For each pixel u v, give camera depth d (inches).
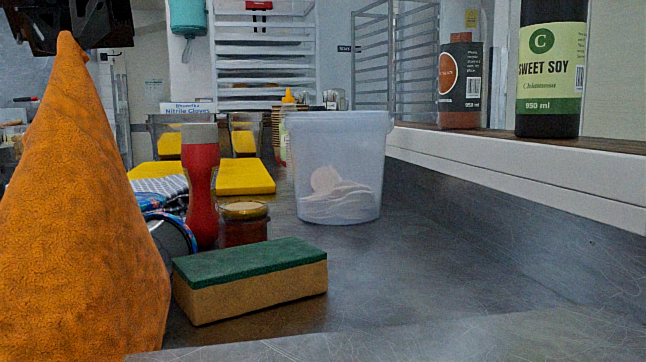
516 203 21.82
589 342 11.48
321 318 17.37
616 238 16.15
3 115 116.40
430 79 117.24
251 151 66.56
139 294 14.39
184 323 17.15
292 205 37.13
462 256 24.14
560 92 21.07
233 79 108.77
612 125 60.88
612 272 16.39
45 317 11.60
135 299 14.15
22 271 11.74
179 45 123.02
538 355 10.93
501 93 130.63
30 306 11.53
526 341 11.57
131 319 13.77
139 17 192.60
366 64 139.23
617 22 59.37
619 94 59.56
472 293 19.43
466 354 11.02
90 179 13.45
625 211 14.98
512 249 22.31
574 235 18.16
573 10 20.52
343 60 136.40
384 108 143.53
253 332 16.38
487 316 12.96
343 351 11.24
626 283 15.82
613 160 15.36
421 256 24.24
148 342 14.24
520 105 22.37
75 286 12.28
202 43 124.03
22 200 12.39
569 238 18.44
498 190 22.20
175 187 31.24
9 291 11.48
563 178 17.74
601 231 16.80
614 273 16.30
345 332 12.18
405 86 135.96
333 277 21.49
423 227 29.91
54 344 11.56
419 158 31.45
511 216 22.27
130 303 13.88
